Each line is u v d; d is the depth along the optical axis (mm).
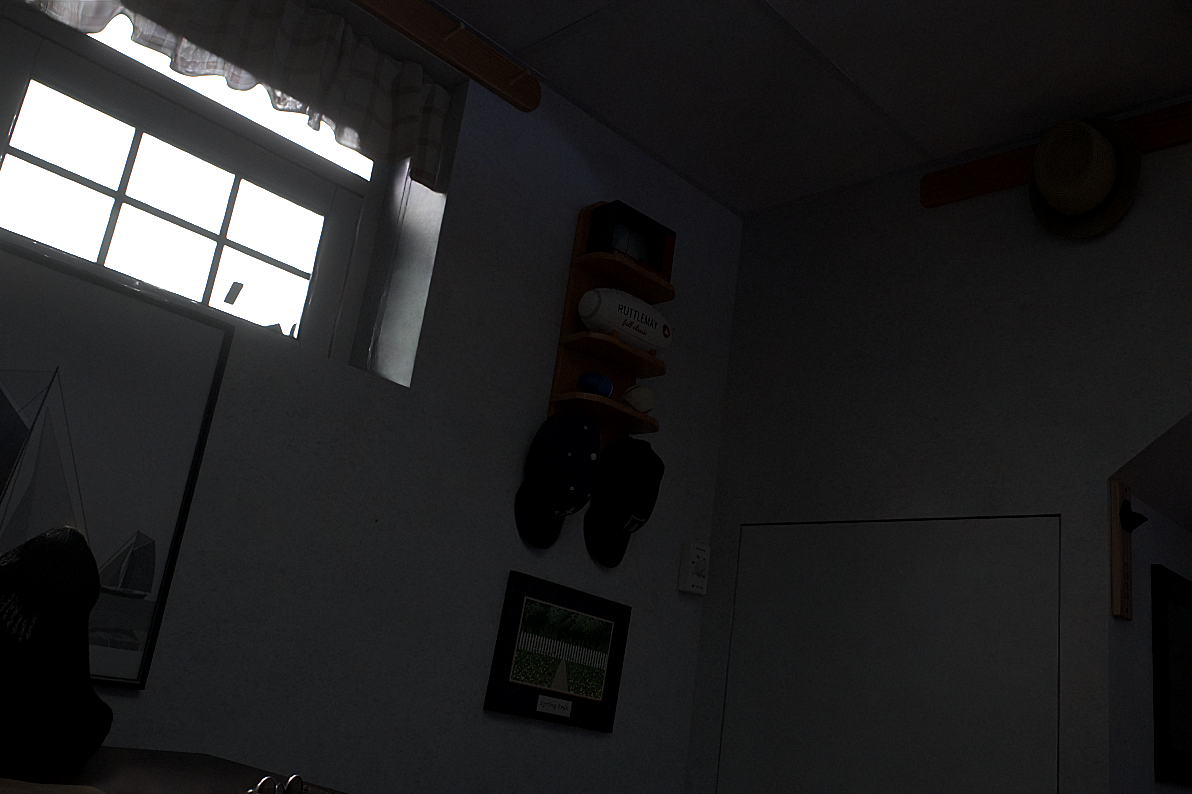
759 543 2476
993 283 2252
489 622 2067
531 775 2100
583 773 2200
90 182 1869
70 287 1561
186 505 1643
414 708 1921
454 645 2001
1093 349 2057
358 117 2035
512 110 2267
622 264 2283
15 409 1489
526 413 2198
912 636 2140
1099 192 2056
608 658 2273
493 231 2189
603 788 2236
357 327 2205
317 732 1779
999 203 2301
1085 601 1926
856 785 2127
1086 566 1943
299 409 1822
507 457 2147
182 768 1238
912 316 2369
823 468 2413
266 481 1763
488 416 2123
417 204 2184
